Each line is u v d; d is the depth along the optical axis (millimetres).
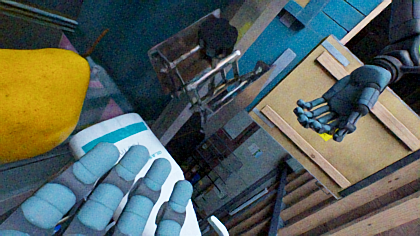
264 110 1241
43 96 96
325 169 1247
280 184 5111
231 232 5129
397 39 397
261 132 6291
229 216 6495
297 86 1152
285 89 1178
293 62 1150
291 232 3153
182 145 5343
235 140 6614
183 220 130
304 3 1043
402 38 388
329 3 1035
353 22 1001
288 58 1133
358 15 987
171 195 135
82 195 85
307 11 1035
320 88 1118
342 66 1051
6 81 85
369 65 379
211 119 181
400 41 391
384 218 2052
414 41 355
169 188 216
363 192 2601
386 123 1061
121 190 110
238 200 6993
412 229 1869
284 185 4825
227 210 7390
